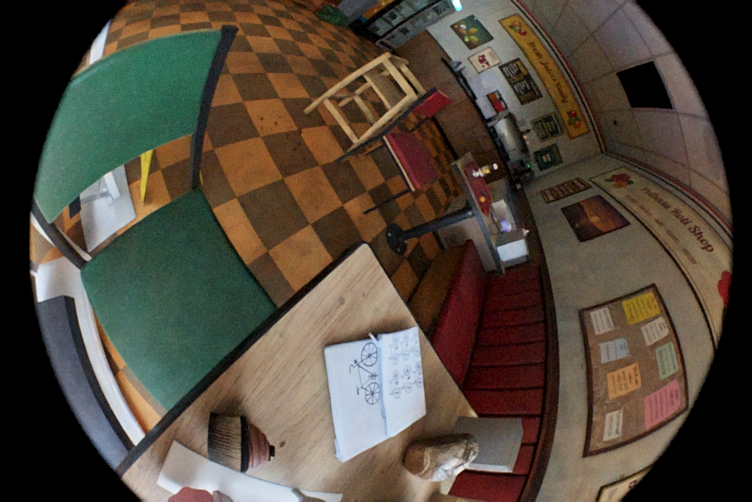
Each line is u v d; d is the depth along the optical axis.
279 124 1.174
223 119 0.878
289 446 0.168
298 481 0.146
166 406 0.198
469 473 0.535
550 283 1.441
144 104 0.123
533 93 2.938
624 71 0.789
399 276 1.648
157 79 0.112
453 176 3.501
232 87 0.932
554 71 2.426
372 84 1.148
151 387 0.191
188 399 0.117
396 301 0.385
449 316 1.118
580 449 0.340
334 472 0.184
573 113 2.672
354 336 0.297
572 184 2.525
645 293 0.642
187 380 0.266
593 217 1.632
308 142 1.326
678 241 0.505
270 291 0.914
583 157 2.985
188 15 0.518
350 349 0.275
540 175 3.709
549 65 2.411
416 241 1.970
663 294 0.496
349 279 0.322
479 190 1.207
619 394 0.398
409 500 0.230
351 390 0.250
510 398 0.806
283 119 1.205
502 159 3.431
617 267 1.005
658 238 0.735
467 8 2.453
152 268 0.280
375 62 1.033
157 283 0.283
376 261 0.376
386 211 1.755
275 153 1.113
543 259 1.740
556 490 0.226
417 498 0.245
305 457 0.172
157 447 0.054
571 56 1.878
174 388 0.234
